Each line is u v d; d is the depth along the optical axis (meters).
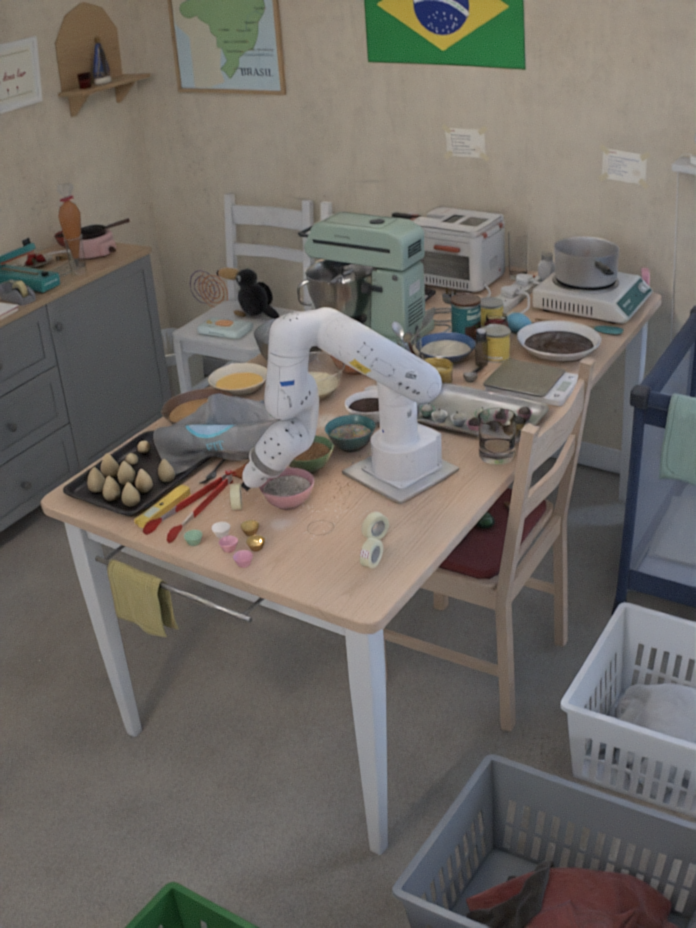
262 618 3.001
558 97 3.029
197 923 1.907
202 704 2.690
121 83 3.679
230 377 2.658
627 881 1.939
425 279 3.172
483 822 2.118
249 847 2.251
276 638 2.917
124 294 3.582
